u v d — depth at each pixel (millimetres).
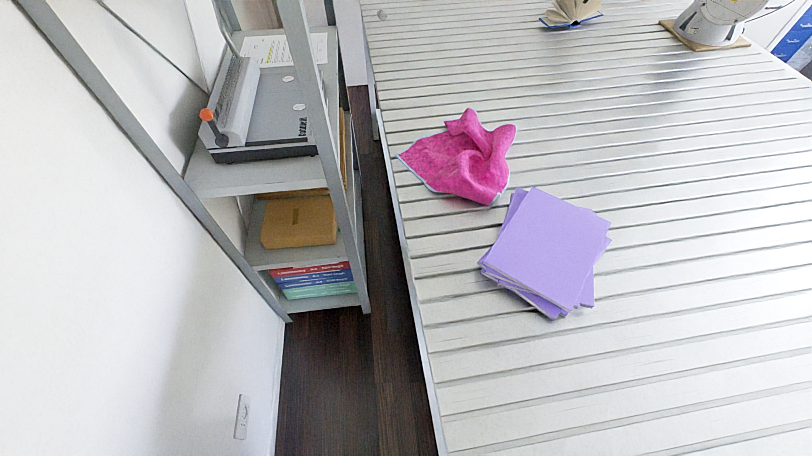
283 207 1207
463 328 617
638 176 830
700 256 703
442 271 682
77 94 586
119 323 625
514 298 649
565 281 619
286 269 1281
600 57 1139
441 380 567
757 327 629
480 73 1085
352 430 1319
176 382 769
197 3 1054
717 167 847
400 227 1587
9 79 477
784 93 1023
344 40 2334
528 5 1361
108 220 624
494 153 811
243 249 1210
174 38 905
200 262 920
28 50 508
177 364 779
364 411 1356
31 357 468
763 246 716
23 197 479
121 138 678
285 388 1404
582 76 1075
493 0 1391
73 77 581
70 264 540
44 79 528
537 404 547
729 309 637
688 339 617
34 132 504
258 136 864
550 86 1044
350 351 1489
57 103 546
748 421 532
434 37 1216
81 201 572
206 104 1045
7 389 436
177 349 785
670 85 1047
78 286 550
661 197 792
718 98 1009
